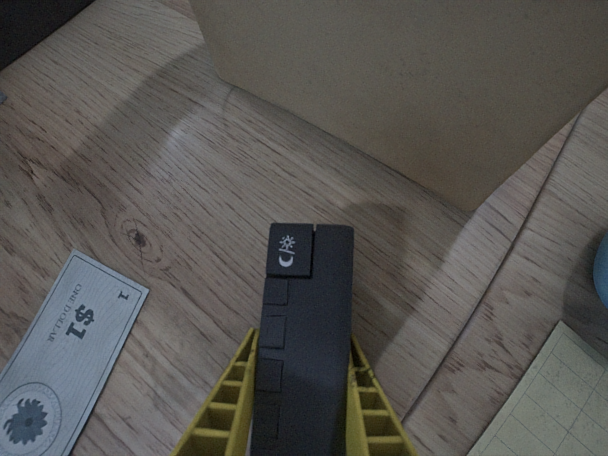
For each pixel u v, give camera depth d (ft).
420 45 0.372
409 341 0.562
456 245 0.610
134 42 0.809
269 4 0.452
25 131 0.735
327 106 0.606
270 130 0.698
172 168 0.680
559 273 0.585
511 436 0.500
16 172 0.699
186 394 0.547
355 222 0.630
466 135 0.456
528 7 0.267
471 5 0.294
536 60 0.301
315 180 0.658
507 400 0.517
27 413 0.536
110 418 0.536
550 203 0.629
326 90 0.564
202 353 0.567
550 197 0.633
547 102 0.327
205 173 0.673
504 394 0.527
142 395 0.547
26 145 0.722
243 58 0.620
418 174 0.613
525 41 0.292
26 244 0.642
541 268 0.590
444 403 0.528
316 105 0.624
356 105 0.552
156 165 0.684
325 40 0.458
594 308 0.563
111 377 0.557
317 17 0.426
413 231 0.621
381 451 0.255
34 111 0.753
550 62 0.293
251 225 0.635
